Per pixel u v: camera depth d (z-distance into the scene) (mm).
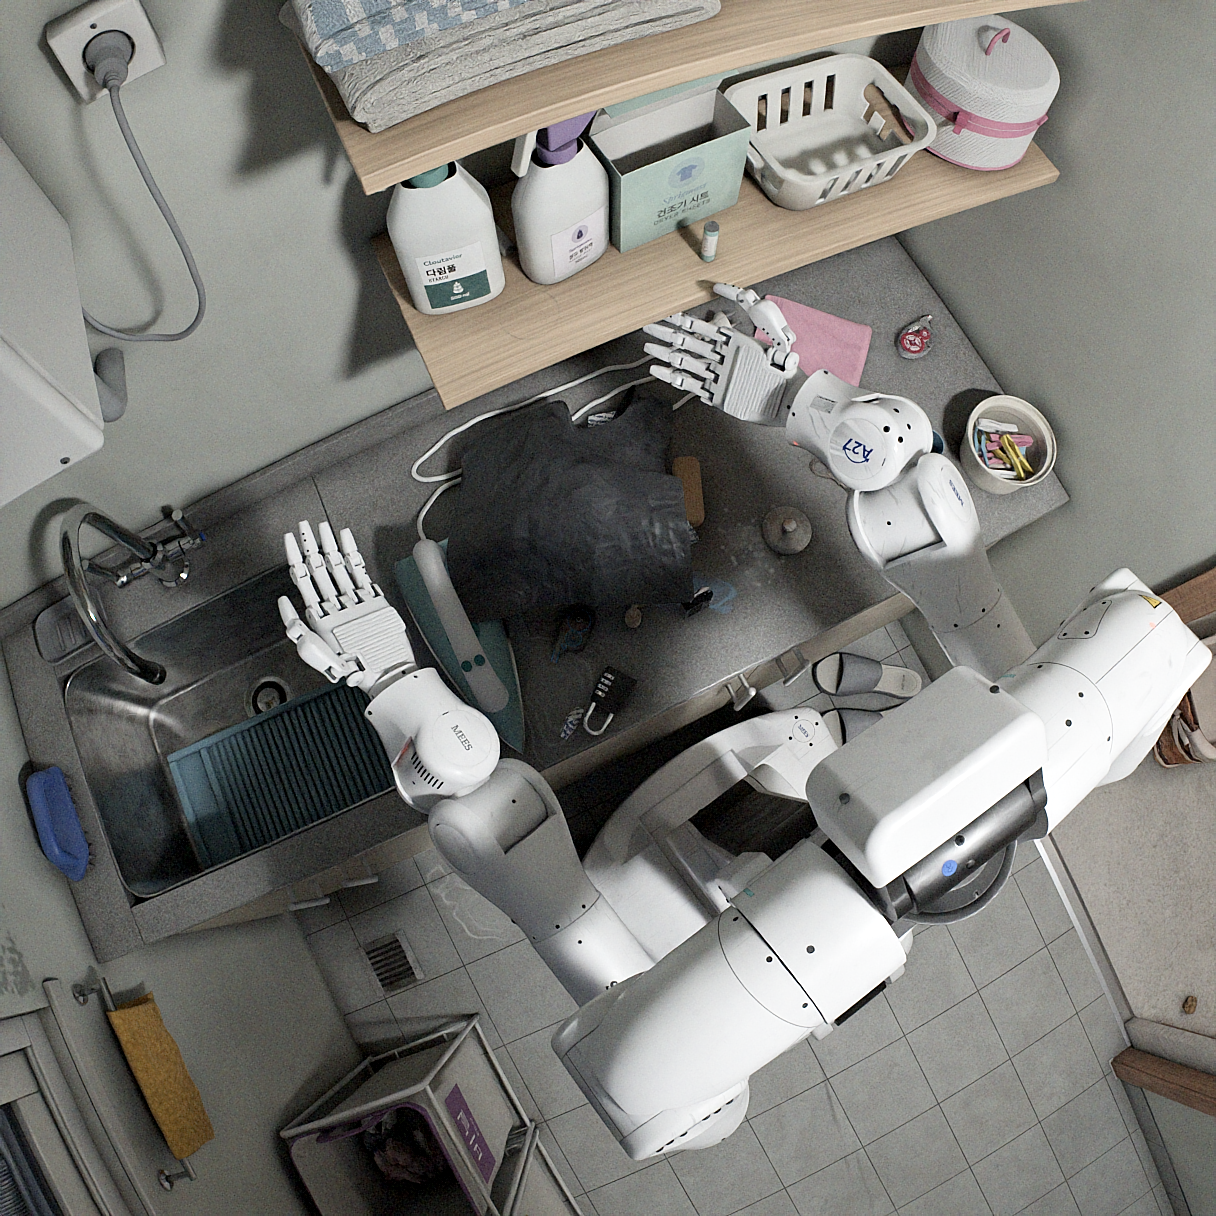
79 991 935
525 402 1232
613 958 740
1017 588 1474
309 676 1366
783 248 850
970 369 1267
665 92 697
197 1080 1096
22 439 498
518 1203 1302
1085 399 1088
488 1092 1623
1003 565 1489
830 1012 481
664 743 1966
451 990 1810
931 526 743
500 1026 1790
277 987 1550
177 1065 981
